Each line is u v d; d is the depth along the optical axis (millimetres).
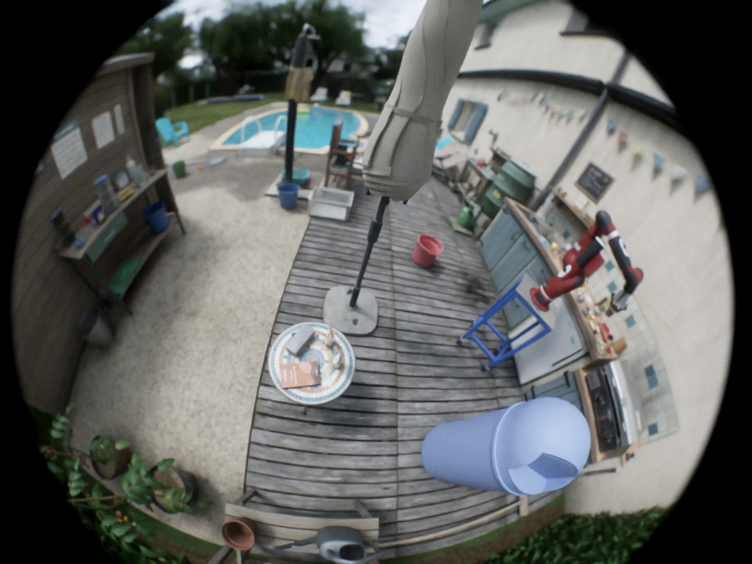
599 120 1031
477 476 765
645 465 508
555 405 627
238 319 1526
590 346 1099
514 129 2600
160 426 906
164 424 926
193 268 1650
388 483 1140
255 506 853
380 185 810
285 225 2247
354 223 2527
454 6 210
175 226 1867
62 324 570
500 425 773
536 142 2174
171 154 2976
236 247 1912
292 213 2397
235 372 1307
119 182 891
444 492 1145
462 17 242
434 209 3305
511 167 2182
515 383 1798
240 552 464
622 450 678
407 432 1367
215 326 1437
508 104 2602
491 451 717
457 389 1676
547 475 565
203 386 1177
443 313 2061
